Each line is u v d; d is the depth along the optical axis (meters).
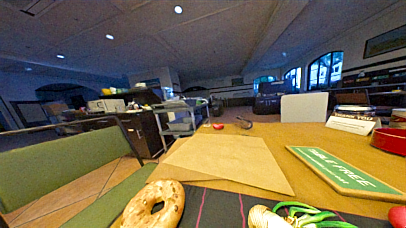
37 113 3.477
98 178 0.892
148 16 1.685
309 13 1.930
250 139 0.322
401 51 1.890
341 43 2.814
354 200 0.126
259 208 0.094
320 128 0.369
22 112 3.213
